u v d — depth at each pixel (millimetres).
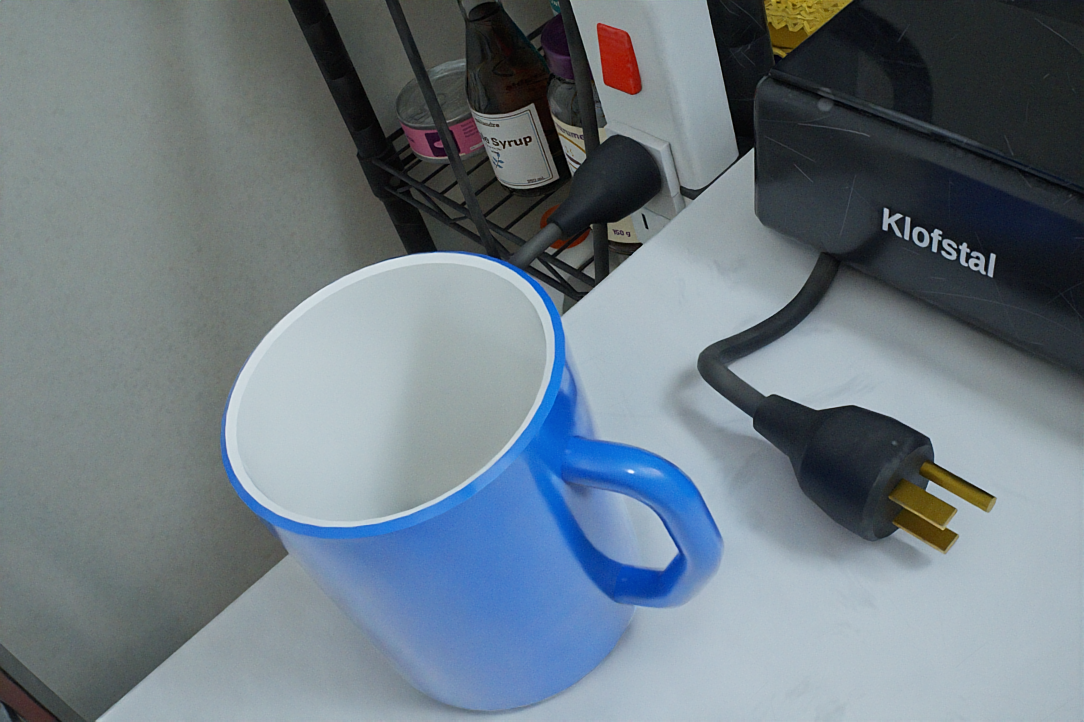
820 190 328
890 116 298
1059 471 275
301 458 264
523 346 267
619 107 452
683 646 270
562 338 230
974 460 286
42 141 729
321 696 285
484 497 209
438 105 628
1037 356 304
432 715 273
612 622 265
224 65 808
